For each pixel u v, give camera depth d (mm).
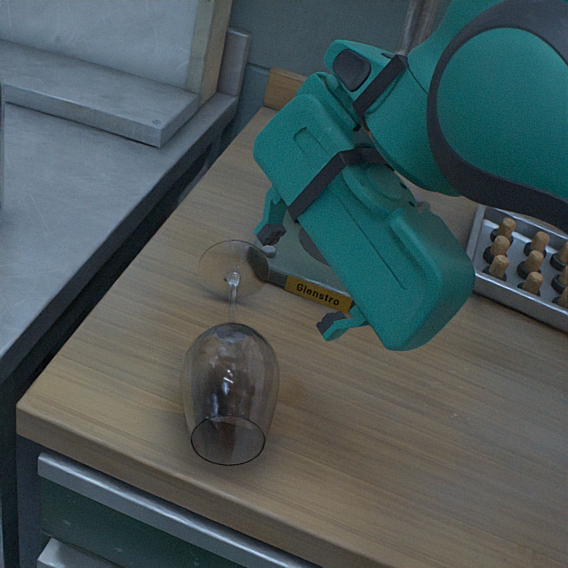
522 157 302
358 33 989
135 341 715
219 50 1027
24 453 1465
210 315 751
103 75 1034
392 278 499
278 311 767
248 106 1137
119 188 889
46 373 676
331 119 514
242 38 1028
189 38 976
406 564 578
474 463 657
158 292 766
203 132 1010
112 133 979
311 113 523
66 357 691
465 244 900
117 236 852
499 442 678
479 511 621
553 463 668
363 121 491
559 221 303
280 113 546
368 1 954
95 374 681
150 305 752
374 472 639
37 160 914
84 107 967
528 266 849
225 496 608
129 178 906
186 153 972
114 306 745
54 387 665
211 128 1036
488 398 717
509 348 773
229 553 644
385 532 598
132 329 726
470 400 712
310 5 992
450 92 320
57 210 845
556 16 287
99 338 713
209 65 1013
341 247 527
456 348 762
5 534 924
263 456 638
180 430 648
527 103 292
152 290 768
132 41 1013
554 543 605
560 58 283
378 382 714
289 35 1034
